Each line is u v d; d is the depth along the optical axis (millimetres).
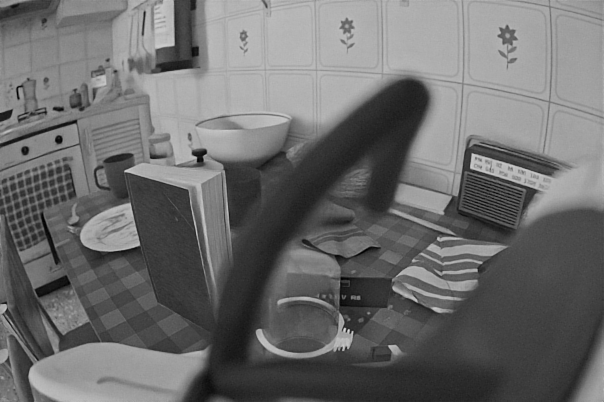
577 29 373
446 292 384
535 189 459
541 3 409
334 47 793
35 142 1192
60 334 634
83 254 492
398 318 363
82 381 72
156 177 304
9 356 206
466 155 553
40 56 1463
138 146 1634
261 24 930
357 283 371
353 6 711
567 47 406
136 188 322
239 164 834
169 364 118
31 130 1155
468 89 600
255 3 916
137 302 393
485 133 605
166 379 103
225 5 1007
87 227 546
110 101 1611
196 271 314
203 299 328
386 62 712
